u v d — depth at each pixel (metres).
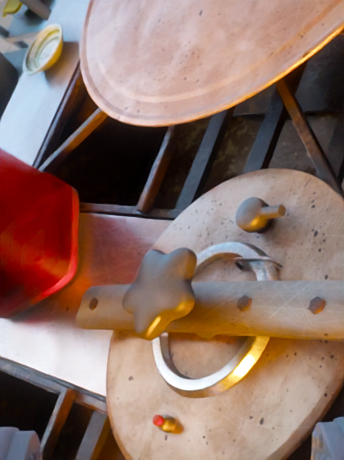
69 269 0.973
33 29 3.030
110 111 0.961
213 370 0.716
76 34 1.274
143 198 0.935
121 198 1.300
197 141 1.291
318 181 0.735
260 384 0.672
